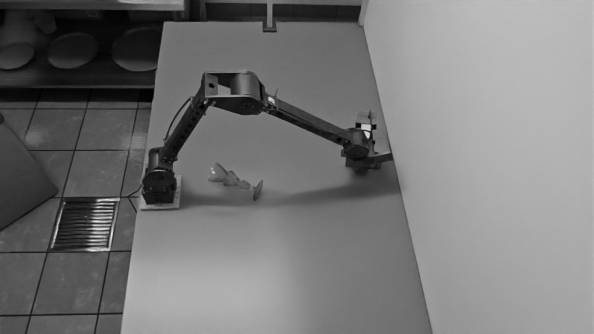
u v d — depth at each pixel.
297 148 1.525
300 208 1.398
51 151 2.399
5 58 2.450
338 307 1.235
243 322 1.197
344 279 1.280
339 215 1.393
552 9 0.690
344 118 1.610
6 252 2.077
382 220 1.392
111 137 2.473
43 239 2.122
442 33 1.102
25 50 2.492
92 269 2.058
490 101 0.885
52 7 1.903
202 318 1.196
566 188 0.670
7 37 2.546
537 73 0.733
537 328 0.747
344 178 1.469
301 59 1.764
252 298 1.234
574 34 0.644
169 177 1.244
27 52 2.485
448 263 1.100
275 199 1.410
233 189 1.421
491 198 0.890
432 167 1.188
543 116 0.721
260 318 1.205
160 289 1.232
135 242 1.303
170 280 1.247
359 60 1.781
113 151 2.423
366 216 1.397
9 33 2.565
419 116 1.274
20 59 2.452
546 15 0.705
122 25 2.656
